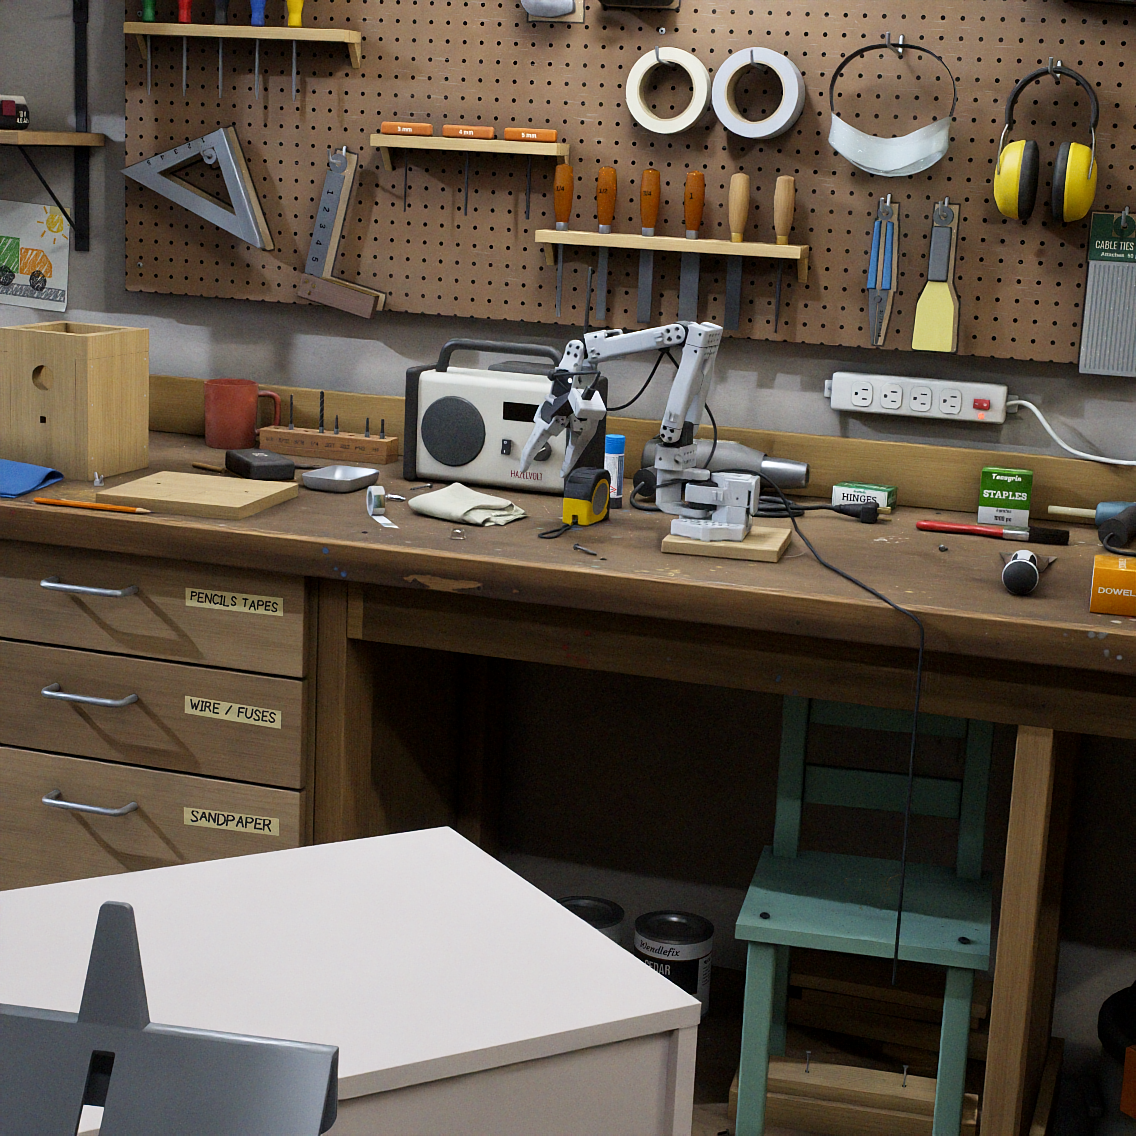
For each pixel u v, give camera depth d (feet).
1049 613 7.138
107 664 8.299
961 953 7.636
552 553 7.748
